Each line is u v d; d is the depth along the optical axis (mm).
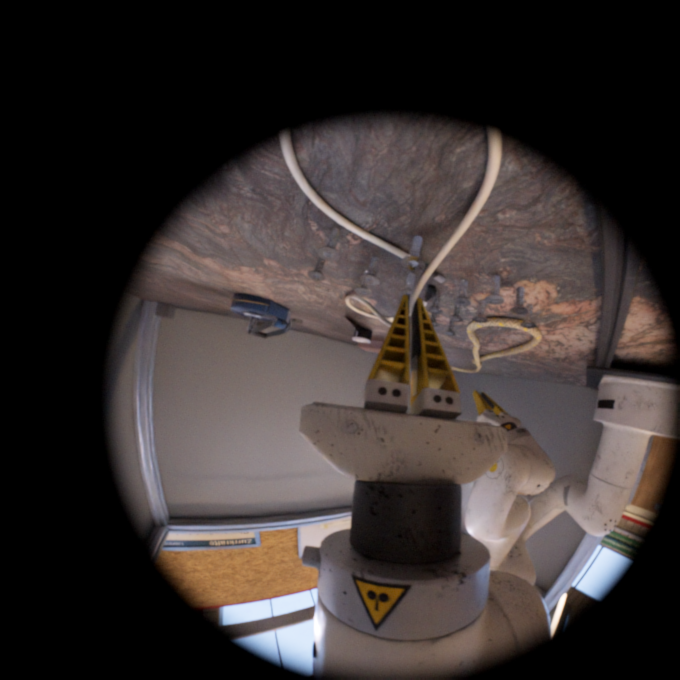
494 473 235
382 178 65
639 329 103
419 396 103
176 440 370
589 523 196
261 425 524
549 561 388
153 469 310
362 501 68
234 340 437
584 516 208
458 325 276
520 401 584
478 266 127
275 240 122
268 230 108
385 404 90
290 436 584
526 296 144
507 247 96
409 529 56
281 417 558
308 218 98
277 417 550
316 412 76
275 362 520
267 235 114
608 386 207
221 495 463
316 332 528
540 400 525
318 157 52
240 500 502
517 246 91
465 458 79
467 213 75
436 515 60
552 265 94
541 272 106
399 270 160
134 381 262
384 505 62
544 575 383
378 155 52
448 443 81
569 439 434
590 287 95
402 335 124
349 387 679
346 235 117
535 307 156
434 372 103
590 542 300
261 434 527
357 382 693
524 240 84
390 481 71
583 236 61
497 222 79
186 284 194
